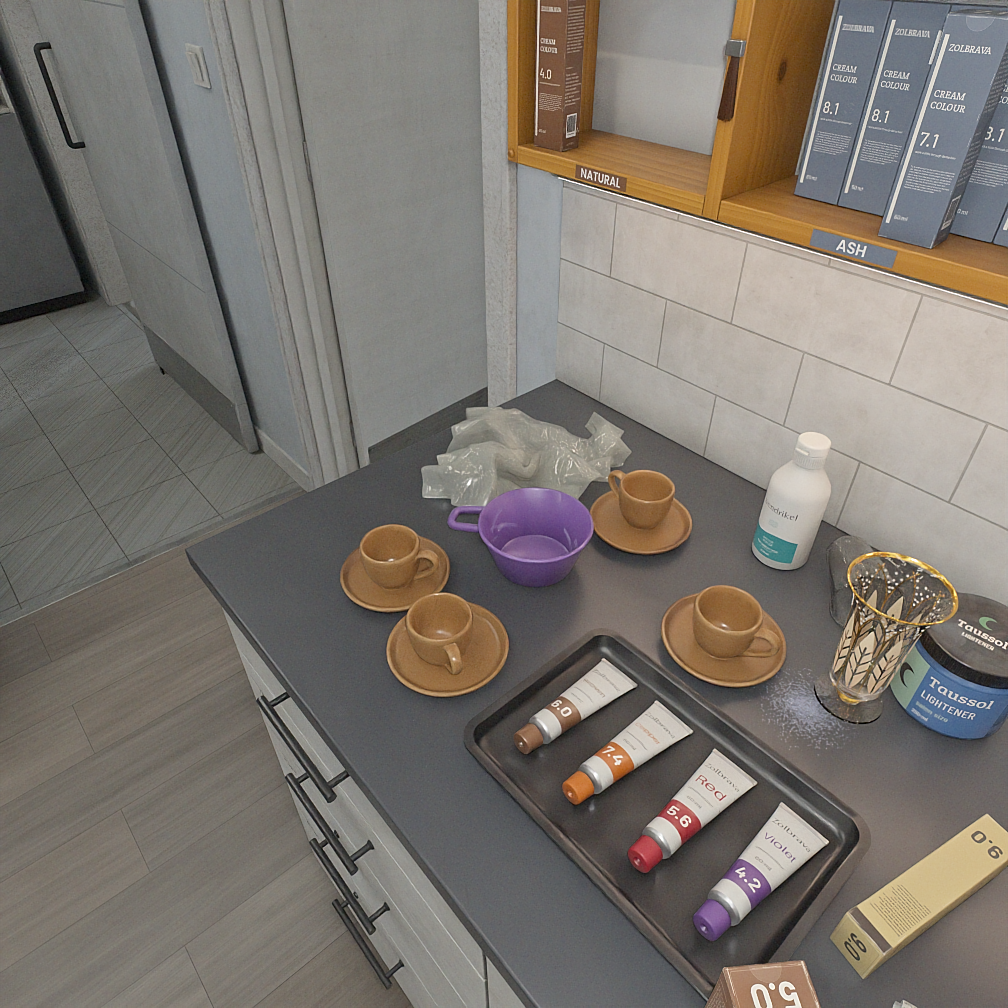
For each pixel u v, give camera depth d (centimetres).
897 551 84.2
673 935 53.6
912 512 80.7
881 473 81.6
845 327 77.6
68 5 208.3
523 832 60.2
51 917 141.9
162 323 279.8
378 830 77.2
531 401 113.6
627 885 56.4
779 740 66.5
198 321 241.8
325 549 87.5
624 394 108.0
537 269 112.3
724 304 88.0
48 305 361.4
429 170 199.5
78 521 235.8
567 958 52.8
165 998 131.0
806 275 78.5
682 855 58.1
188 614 203.5
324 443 222.9
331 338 206.5
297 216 181.5
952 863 53.4
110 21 188.6
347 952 136.4
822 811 60.3
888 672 63.5
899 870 57.4
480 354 248.6
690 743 66.0
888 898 51.5
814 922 52.5
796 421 87.2
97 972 134.4
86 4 196.8
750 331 86.8
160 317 278.3
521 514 87.0
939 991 50.9
